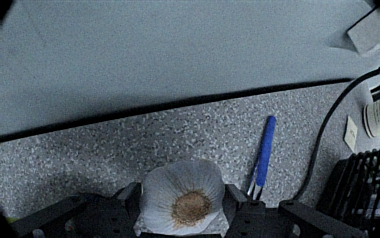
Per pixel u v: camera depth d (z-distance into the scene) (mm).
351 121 268
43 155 150
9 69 70
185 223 102
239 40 125
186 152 189
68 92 128
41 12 51
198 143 194
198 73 165
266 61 170
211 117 205
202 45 122
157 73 145
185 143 191
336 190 184
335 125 256
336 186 195
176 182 110
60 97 130
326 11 96
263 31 117
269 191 198
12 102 102
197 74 166
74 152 161
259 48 142
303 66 205
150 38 101
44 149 152
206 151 194
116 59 110
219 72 173
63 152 158
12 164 134
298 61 185
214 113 207
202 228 111
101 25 77
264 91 280
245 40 126
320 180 221
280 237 79
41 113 143
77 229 73
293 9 95
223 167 193
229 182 191
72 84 119
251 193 189
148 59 122
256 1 86
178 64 140
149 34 97
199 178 114
